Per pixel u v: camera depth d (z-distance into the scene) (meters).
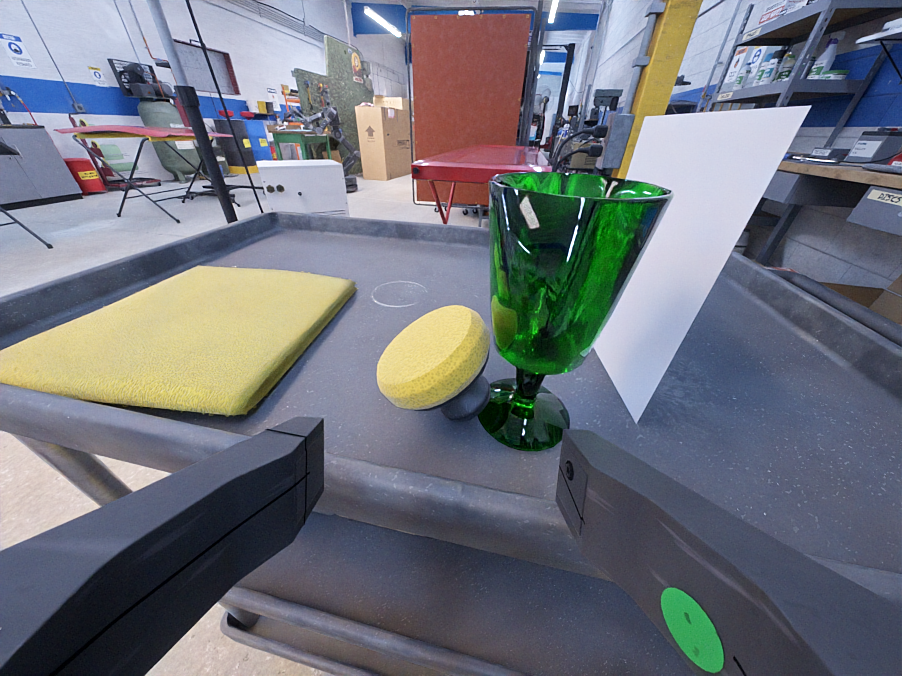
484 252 0.490
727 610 0.051
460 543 0.150
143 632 0.051
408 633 0.354
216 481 0.063
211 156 0.840
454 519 0.138
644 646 0.350
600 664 0.337
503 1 9.721
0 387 0.178
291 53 8.547
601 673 0.331
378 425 0.202
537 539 0.132
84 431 0.170
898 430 0.209
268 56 7.820
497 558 0.418
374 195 5.144
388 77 14.542
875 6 1.591
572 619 0.368
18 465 1.024
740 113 0.139
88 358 0.212
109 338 0.234
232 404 0.194
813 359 0.275
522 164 1.133
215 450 0.151
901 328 0.285
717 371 0.257
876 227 1.111
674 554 0.060
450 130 3.043
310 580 0.393
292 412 0.209
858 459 0.190
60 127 4.467
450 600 0.380
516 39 2.608
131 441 0.164
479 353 0.163
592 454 0.082
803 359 0.274
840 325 0.274
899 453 0.194
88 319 0.259
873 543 0.150
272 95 8.102
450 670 0.319
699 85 3.534
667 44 0.604
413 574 0.401
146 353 0.218
